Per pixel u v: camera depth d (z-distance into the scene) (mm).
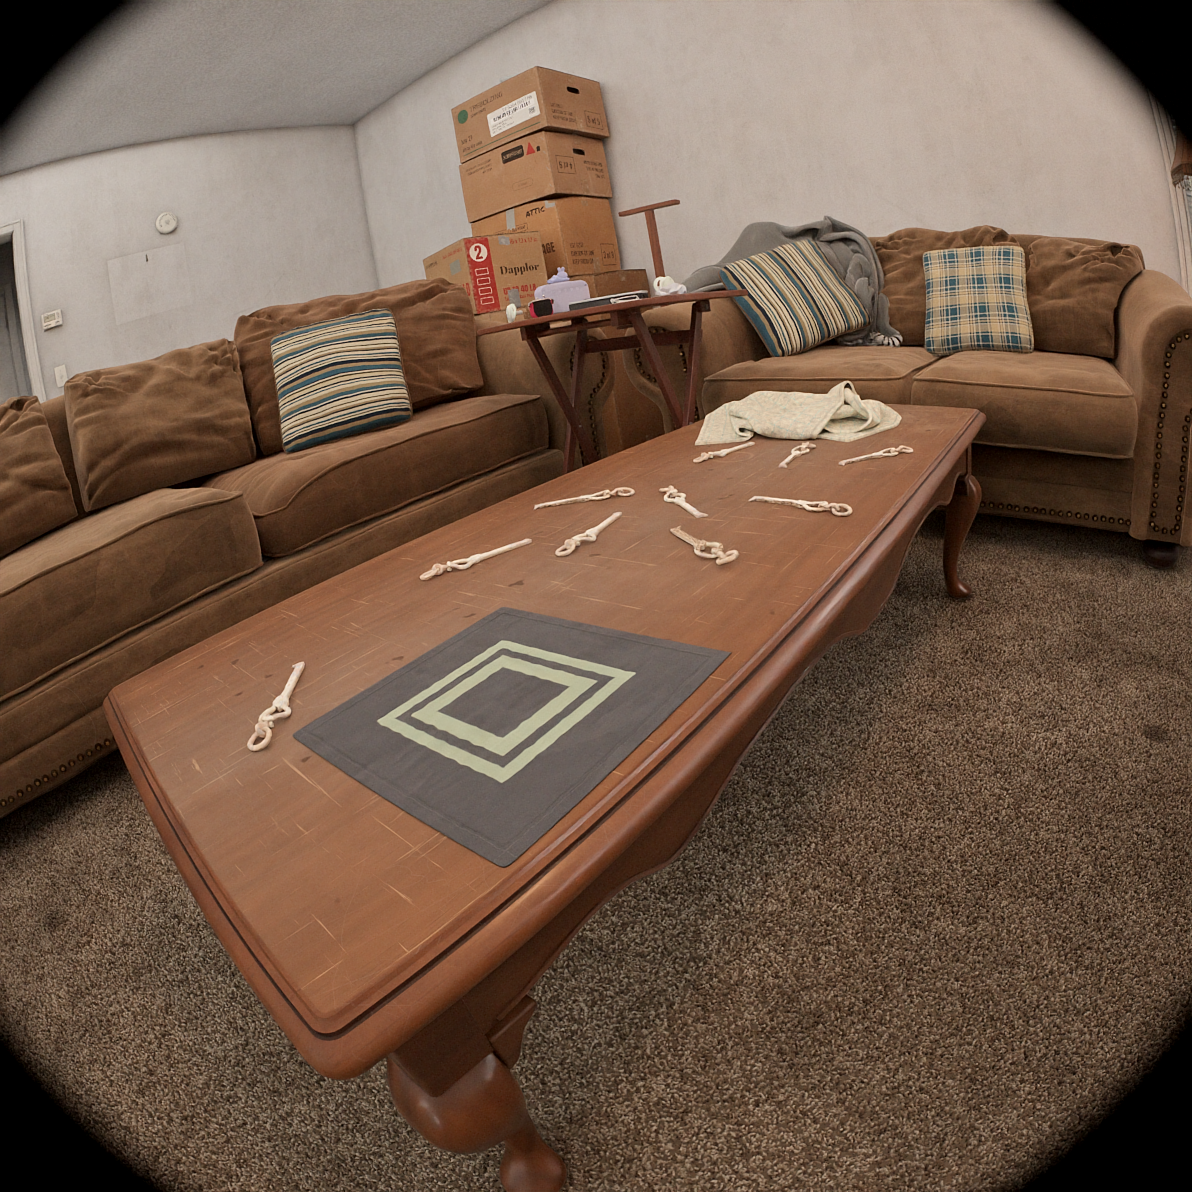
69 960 612
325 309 1798
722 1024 533
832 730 935
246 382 1682
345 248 3781
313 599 685
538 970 335
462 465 1590
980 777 764
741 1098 447
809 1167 365
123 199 2548
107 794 1016
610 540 696
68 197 2274
